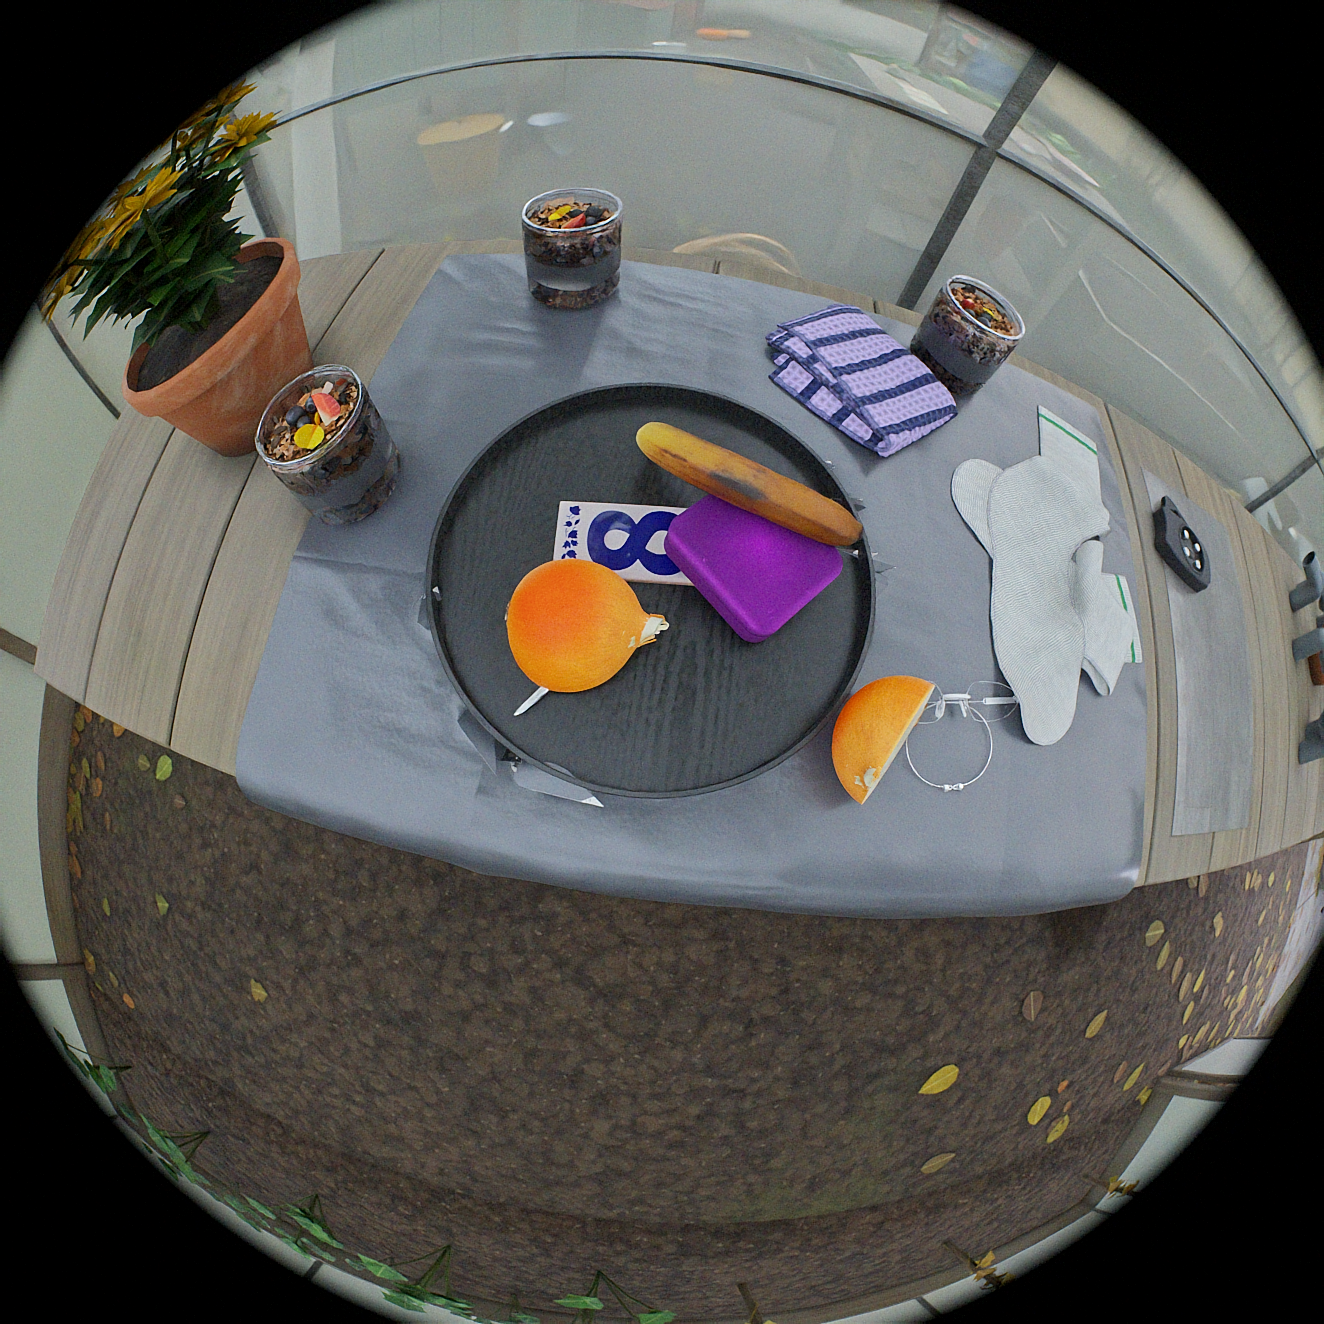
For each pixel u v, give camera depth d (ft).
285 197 1.525
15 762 2.093
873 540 1.371
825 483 1.373
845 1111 3.021
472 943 3.185
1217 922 3.449
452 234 1.948
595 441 1.361
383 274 1.514
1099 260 1.339
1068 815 1.238
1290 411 1.126
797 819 1.192
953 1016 3.238
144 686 1.134
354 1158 2.547
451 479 1.329
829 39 0.788
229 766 1.121
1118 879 1.196
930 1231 2.345
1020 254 1.551
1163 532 1.461
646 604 1.271
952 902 1.183
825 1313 1.893
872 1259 2.258
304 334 1.206
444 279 1.508
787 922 3.365
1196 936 3.423
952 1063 3.135
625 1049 3.087
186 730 1.125
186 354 0.889
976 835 1.206
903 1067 3.126
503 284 1.510
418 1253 2.044
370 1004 2.996
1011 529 1.408
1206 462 2.077
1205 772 1.318
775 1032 3.174
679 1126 2.949
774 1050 3.140
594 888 1.185
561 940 3.241
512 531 1.289
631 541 1.282
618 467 1.347
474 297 1.490
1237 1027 2.963
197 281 0.689
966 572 1.382
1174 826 1.262
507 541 1.282
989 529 1.406
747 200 1.700
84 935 2.583
